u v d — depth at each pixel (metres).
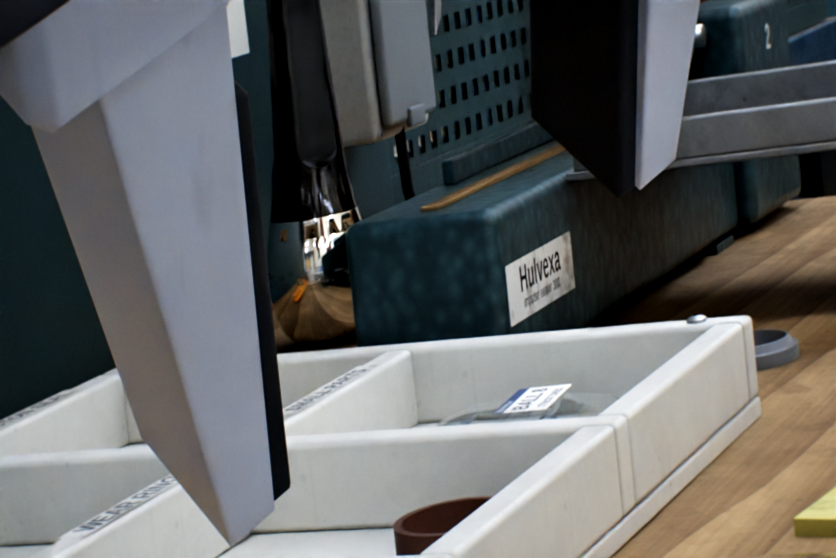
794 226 1.259
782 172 1.295
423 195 1.039
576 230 1.036
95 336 1.155
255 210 0.153
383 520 0.760
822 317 1.010
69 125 0.145
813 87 1.132
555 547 0.670
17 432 0.893
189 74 0.141
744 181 1.248
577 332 0.874
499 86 1.773
